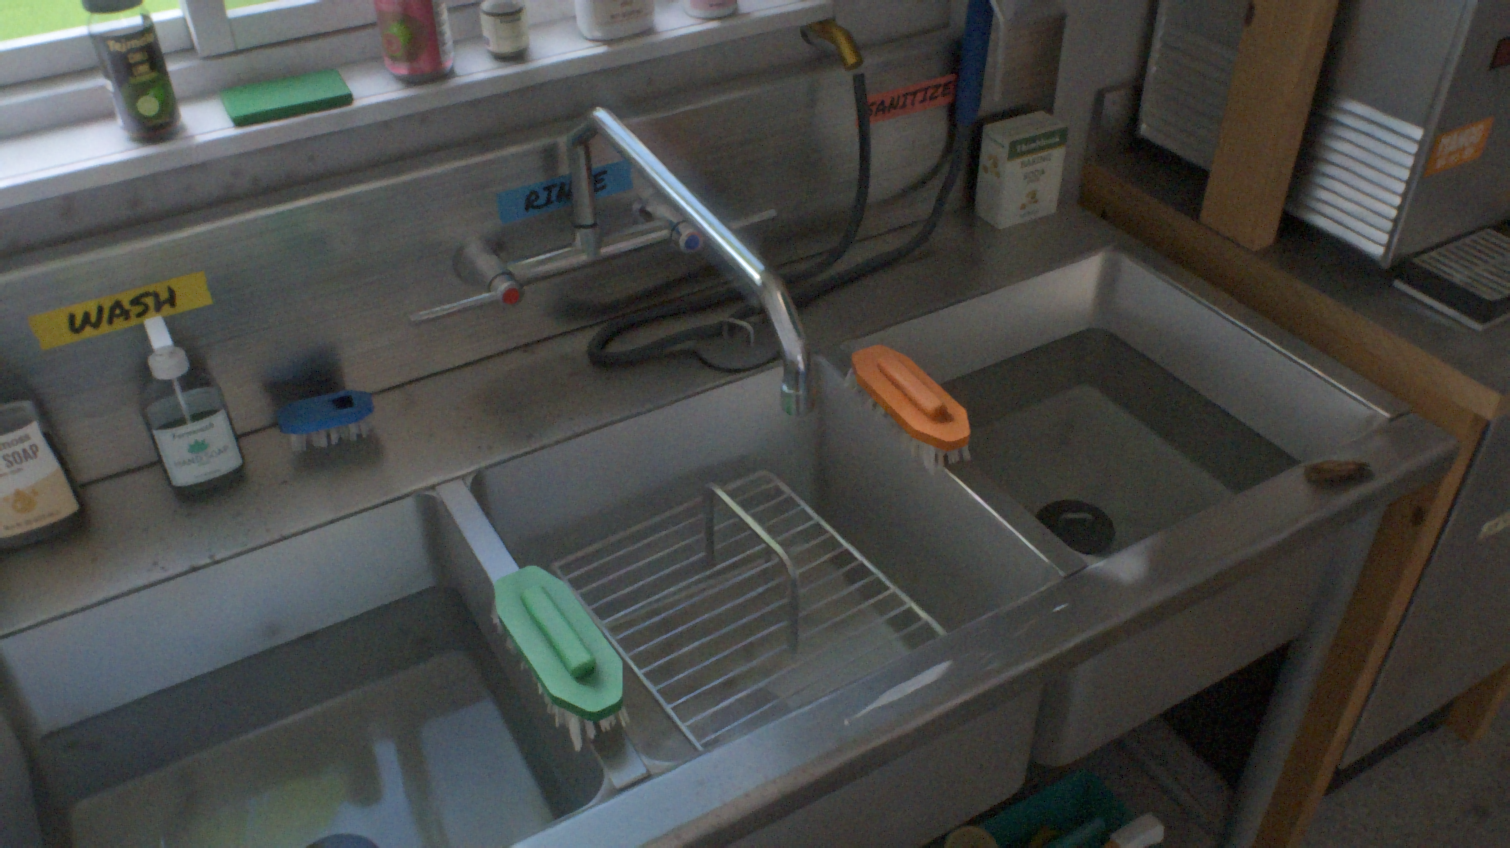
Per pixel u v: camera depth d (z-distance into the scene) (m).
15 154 1.107
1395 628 1.593
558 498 1.301
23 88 1.150
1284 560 1.306
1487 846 1.928
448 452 1.244
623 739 0.975
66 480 1.131
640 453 1.327
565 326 1.398
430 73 1.215
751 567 1.514
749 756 0.957
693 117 1.339
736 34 1.349
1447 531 1.506
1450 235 1.498
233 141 1.138
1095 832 1.729
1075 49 1.644
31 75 1.157
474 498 1.197
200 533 1.154
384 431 1.270
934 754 1.140
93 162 1.094
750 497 1.453
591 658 0.976
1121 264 1.548
